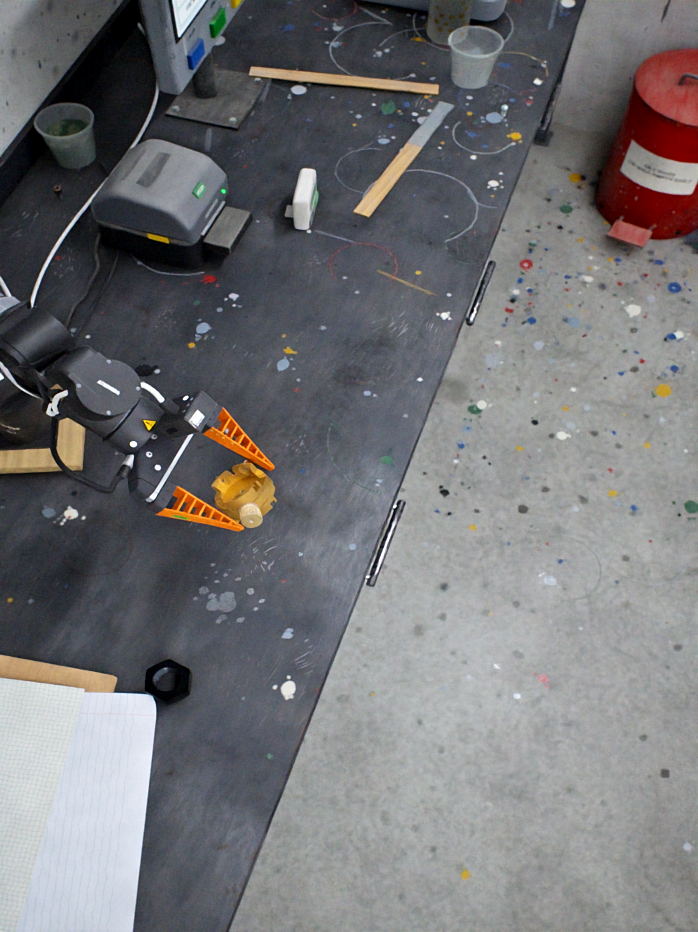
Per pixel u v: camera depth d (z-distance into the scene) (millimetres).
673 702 1974
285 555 1164
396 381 1291
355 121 1539
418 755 1915
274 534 1178
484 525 2169
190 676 1075
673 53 2329
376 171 1484
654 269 2547
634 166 2415
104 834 1002
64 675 1081
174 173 1299
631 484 2225
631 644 2034
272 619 1124
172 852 996
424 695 1975
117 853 993
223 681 1086
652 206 2488
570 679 1996
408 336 1329
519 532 2161
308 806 1864
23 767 1029
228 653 1103
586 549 2142
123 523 1182
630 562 2128
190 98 1553
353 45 1633
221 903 972
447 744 1926
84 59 1521
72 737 1047
